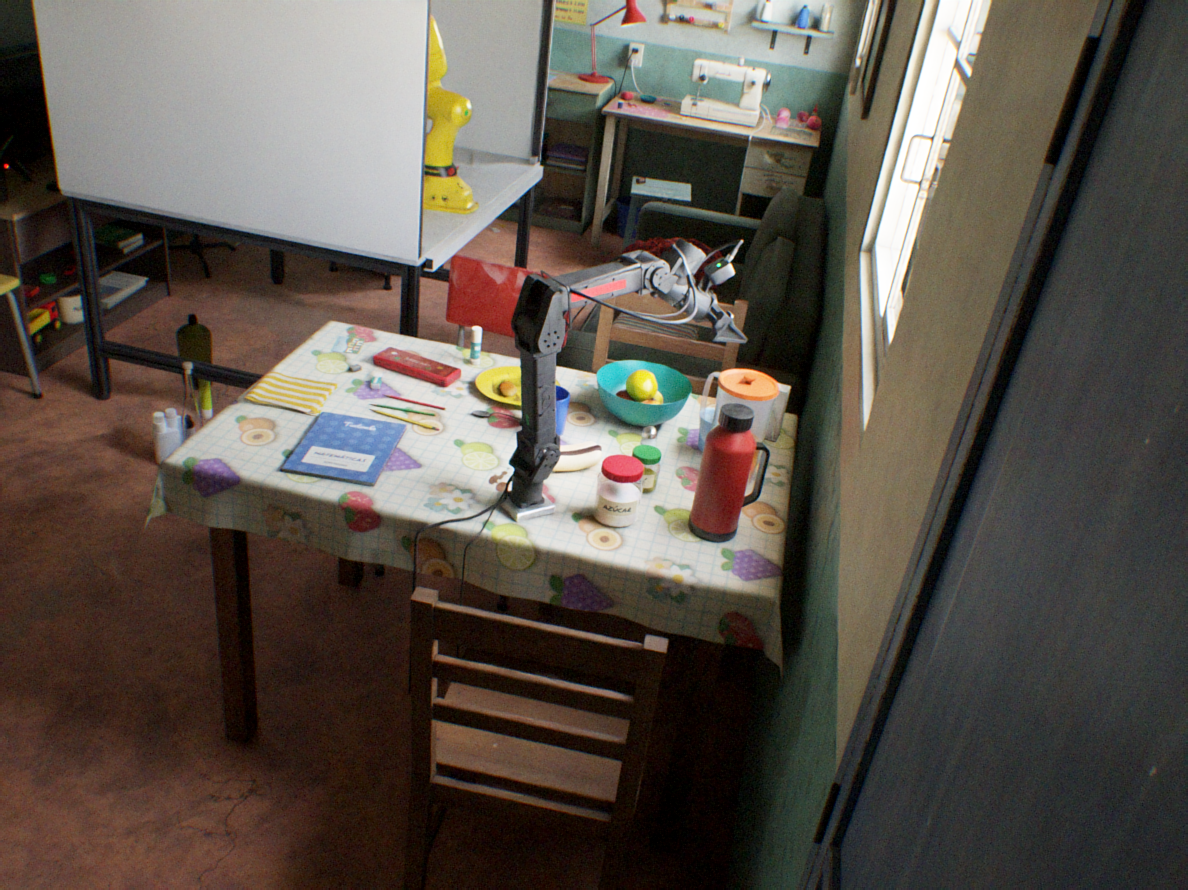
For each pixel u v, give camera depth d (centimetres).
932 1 215.9
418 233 306.2
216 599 220.4
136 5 292.6
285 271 486.9
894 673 97.5
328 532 201.0
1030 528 65.6
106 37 299.2
